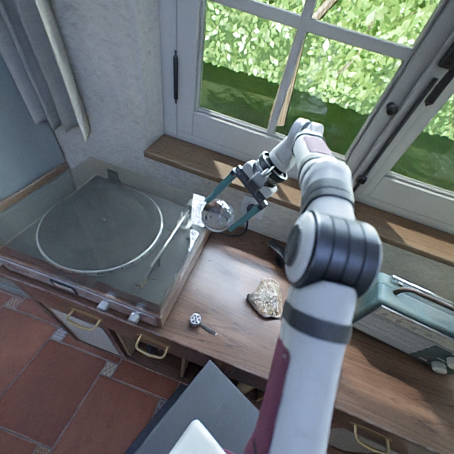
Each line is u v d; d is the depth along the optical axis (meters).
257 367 0.594
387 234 0.723
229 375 0.703
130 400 1.111
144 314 0.554
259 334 0.647
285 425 0.185
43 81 0.652
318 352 0.186
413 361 0.683
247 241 0.850
